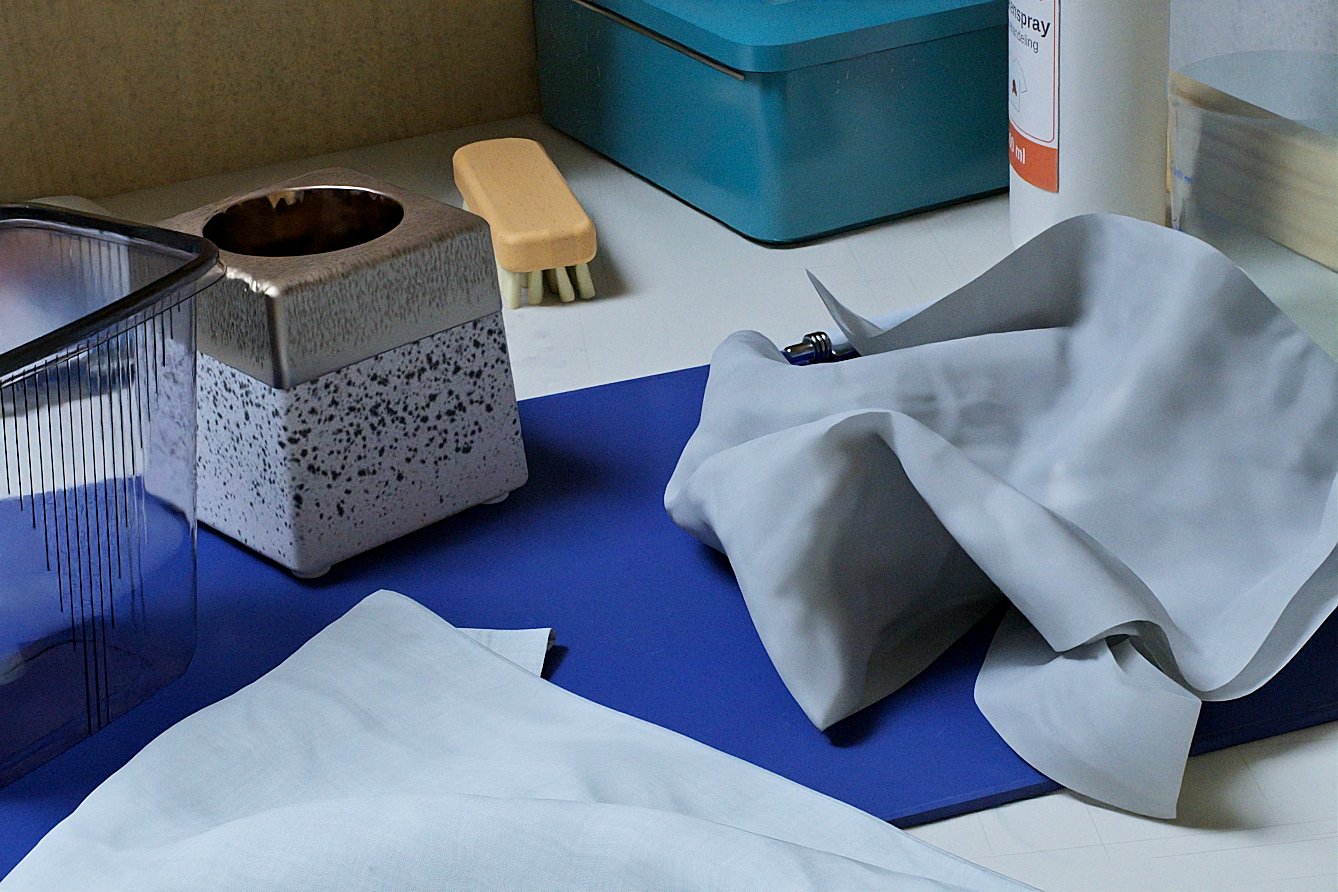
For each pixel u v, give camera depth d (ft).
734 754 2.357
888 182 3.538
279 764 2.291
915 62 3.492
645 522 2.777
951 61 3.519
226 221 2.788
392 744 2.347
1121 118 3.237
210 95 3.865
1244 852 2.203
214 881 2.068
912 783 2.299
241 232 2.806
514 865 2.037
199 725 2.311
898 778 2.308
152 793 2.228
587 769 2.262
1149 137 3.263
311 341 2.604
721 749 2.366
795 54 3.384
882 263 3.443
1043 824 2.256
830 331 3.123
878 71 3.469
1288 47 3.665
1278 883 2.161
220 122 3.886
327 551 2.678
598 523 2.781
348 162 3.920
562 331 3.292
